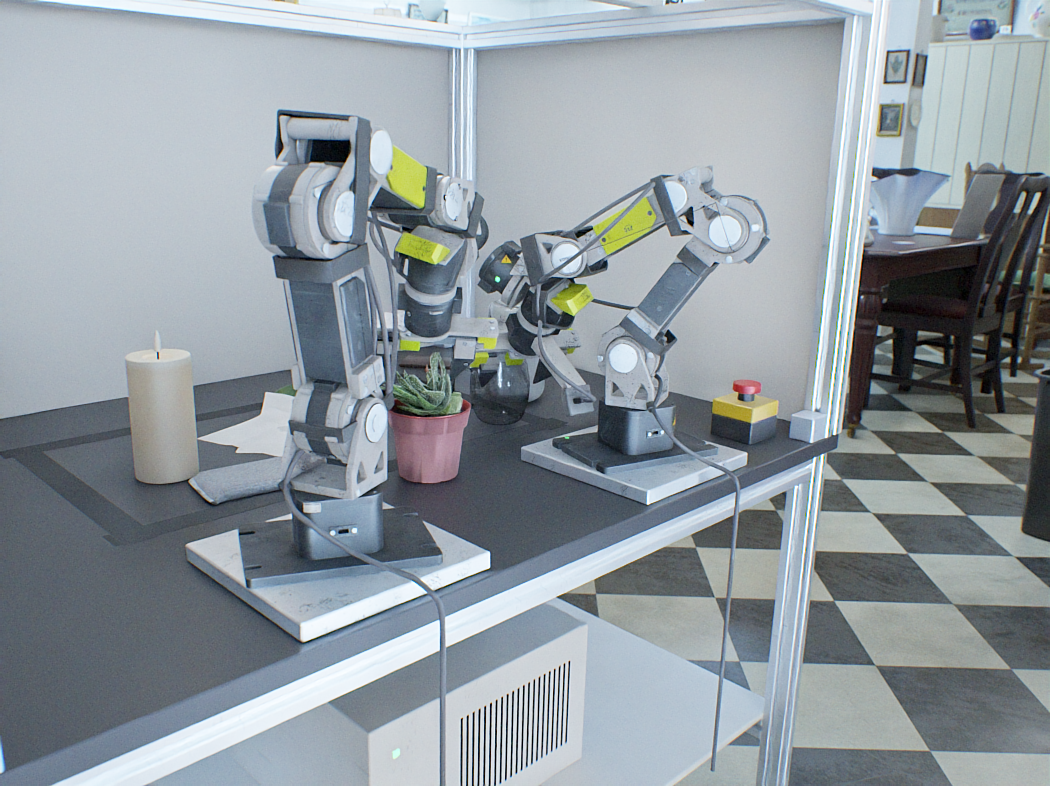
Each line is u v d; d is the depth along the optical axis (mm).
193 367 1537
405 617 821
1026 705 1927
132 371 1071
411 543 893
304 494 856
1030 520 2780
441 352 1831
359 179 781
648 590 2396
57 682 699
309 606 786
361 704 1109
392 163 845
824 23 1276
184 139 1448
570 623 1310
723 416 1326
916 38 5337
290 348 1660
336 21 1558
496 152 1782
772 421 1332
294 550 872
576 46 1598
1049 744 1799
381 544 878
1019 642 2178
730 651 2113
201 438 1273
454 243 987
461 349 1074
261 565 839
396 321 978
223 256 1534
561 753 1331
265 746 1261
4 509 1018
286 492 854
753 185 1400
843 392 1350
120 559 905
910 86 5405
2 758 597
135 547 932
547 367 1213
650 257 1561
